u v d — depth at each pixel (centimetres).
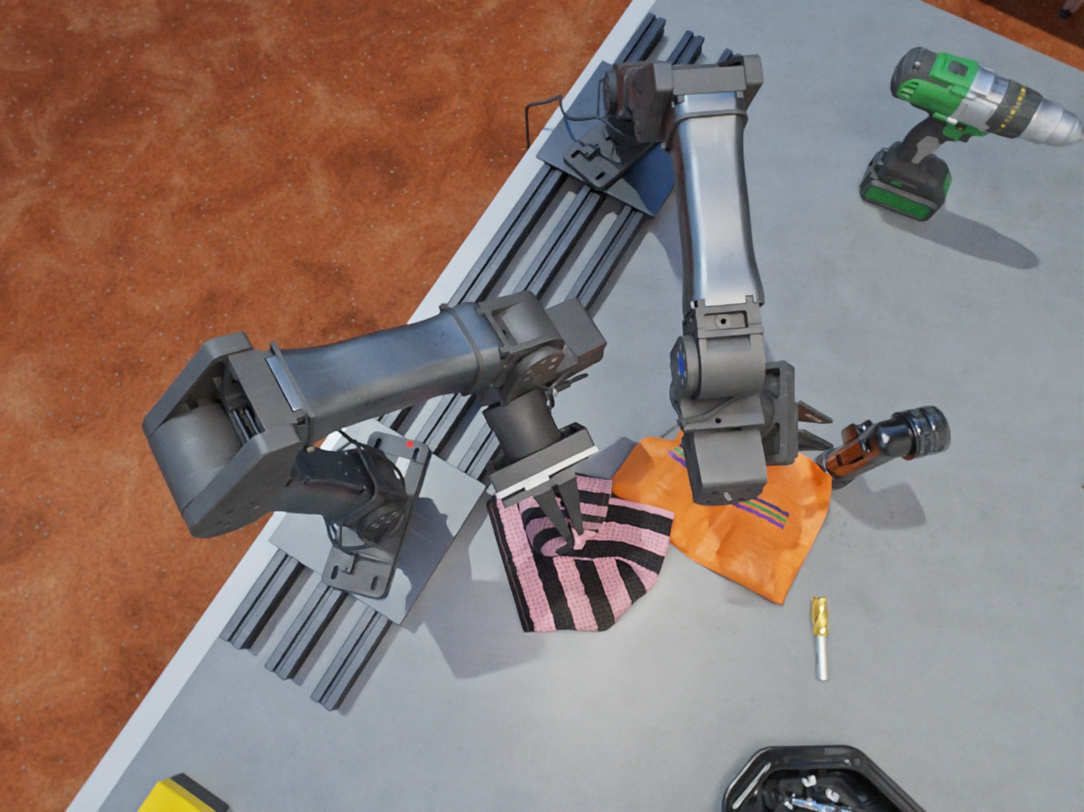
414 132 199.8
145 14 211.2
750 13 112.7
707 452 61.3
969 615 87.5
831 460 85.8
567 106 108.3
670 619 87.4
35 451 174.8
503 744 83.6
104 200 194.0
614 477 90.4
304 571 89.1
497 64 206.1
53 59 206.8
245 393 50.3
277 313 184.8
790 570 86.9
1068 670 85.7
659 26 108.3
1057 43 208.0
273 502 51.8
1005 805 81.7
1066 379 95.9
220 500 46.3
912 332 97.8
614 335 97.7
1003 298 99.2
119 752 83.7
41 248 190.0
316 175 196.1
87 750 156.3
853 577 88.8
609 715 84.4
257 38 208.8
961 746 83.4
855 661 86.1
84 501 171.4
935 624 87.2
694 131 58.2
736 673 85.7
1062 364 96.5
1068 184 104.1
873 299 99.1
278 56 207.0
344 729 84.0
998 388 95.5
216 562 167.4
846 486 91.9
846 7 113.0
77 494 171.8
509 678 85.6
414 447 88.6
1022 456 93.0
